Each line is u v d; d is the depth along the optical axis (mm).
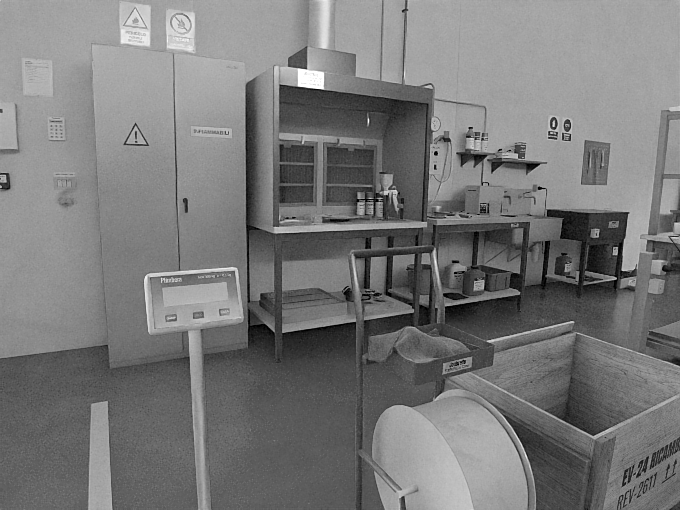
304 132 3329
